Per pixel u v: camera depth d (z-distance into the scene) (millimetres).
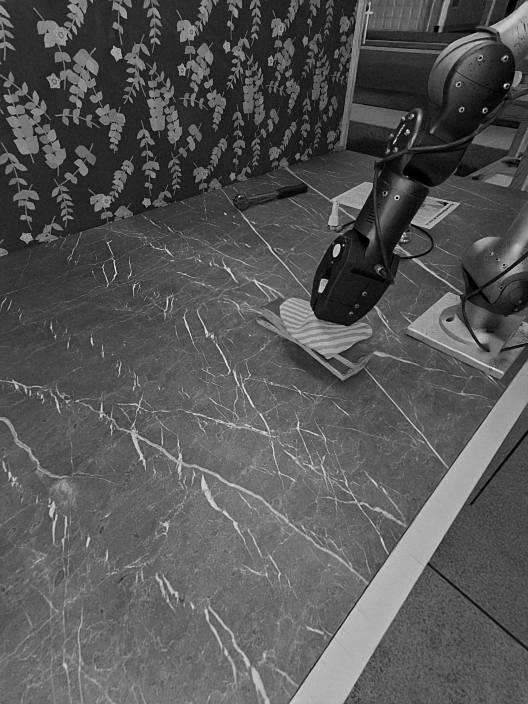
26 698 310
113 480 447
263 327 663
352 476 452
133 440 488
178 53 906
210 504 425
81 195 900
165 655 328
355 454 474
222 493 435
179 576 372
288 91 1189
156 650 331
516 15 381
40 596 360
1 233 823
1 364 590
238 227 966
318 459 469
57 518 414
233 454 473
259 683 315
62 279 774
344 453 475
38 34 719
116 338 638
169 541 396
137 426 504
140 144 941
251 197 1051
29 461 465
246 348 621
